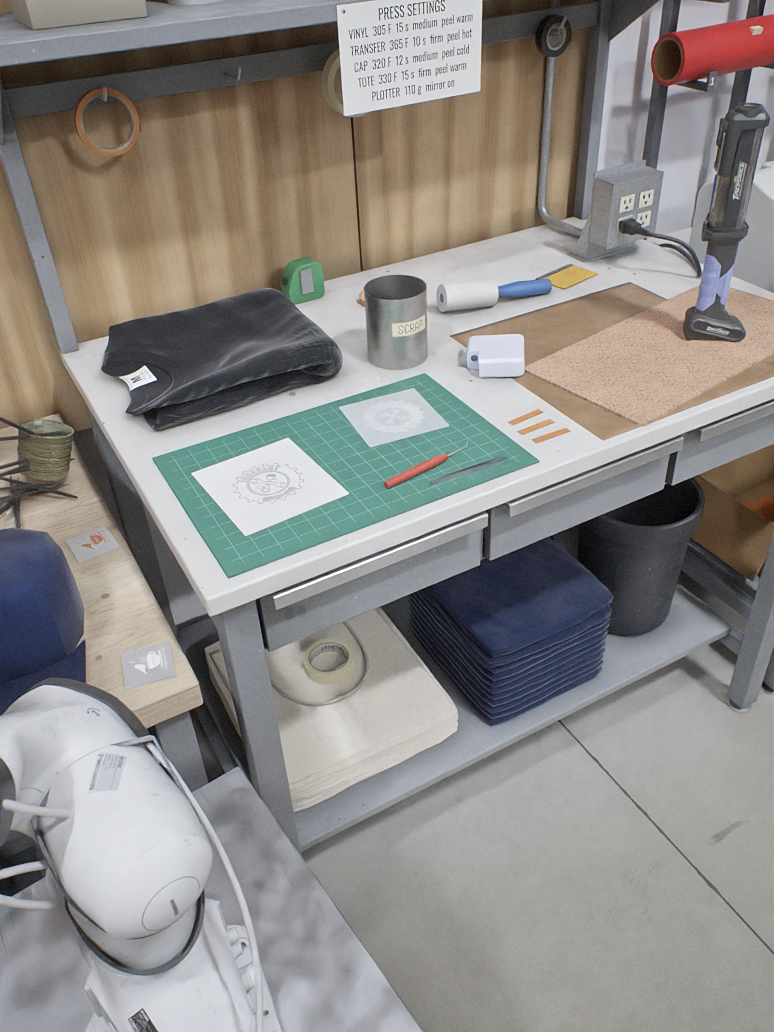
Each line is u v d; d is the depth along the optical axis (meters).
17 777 0.635
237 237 1.612
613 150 1.966
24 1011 0.934
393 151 1.674
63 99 1.326
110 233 1.499
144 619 1.150
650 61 1.891
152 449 1.257
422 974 1.538
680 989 1.500
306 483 1.164
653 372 1.358
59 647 1.065
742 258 1.724
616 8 1.675
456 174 1.767
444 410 1.300
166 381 1.391
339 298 1.650
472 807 1.796
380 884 1.673
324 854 1.728
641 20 1.828
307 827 1.551
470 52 1.345
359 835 1.757
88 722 0.741
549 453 1.201
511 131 1.778
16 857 1.528
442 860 1.706
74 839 0.666
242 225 1.604
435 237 1.820
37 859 1.528
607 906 1.619
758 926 1.579
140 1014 0.828
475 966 1.544
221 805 1.120
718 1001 1.483
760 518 1.946
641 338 1.451
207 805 1.121
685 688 2.019
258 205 1.600
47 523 1.329
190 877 0.668
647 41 1.862
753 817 1.750
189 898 0.674
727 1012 1.469
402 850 1.727
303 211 1.648
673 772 1.841
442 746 1.675
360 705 1.672
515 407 1.303
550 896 1.639
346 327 1.549
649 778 1.832
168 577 1.977
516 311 1.568
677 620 1.914
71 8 1.126
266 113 1.522
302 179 1.615
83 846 0.659
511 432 1.248
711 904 1.614
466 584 1.720
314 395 1.360
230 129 1.507
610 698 2.005
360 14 1.236
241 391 1.323
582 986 1.510
